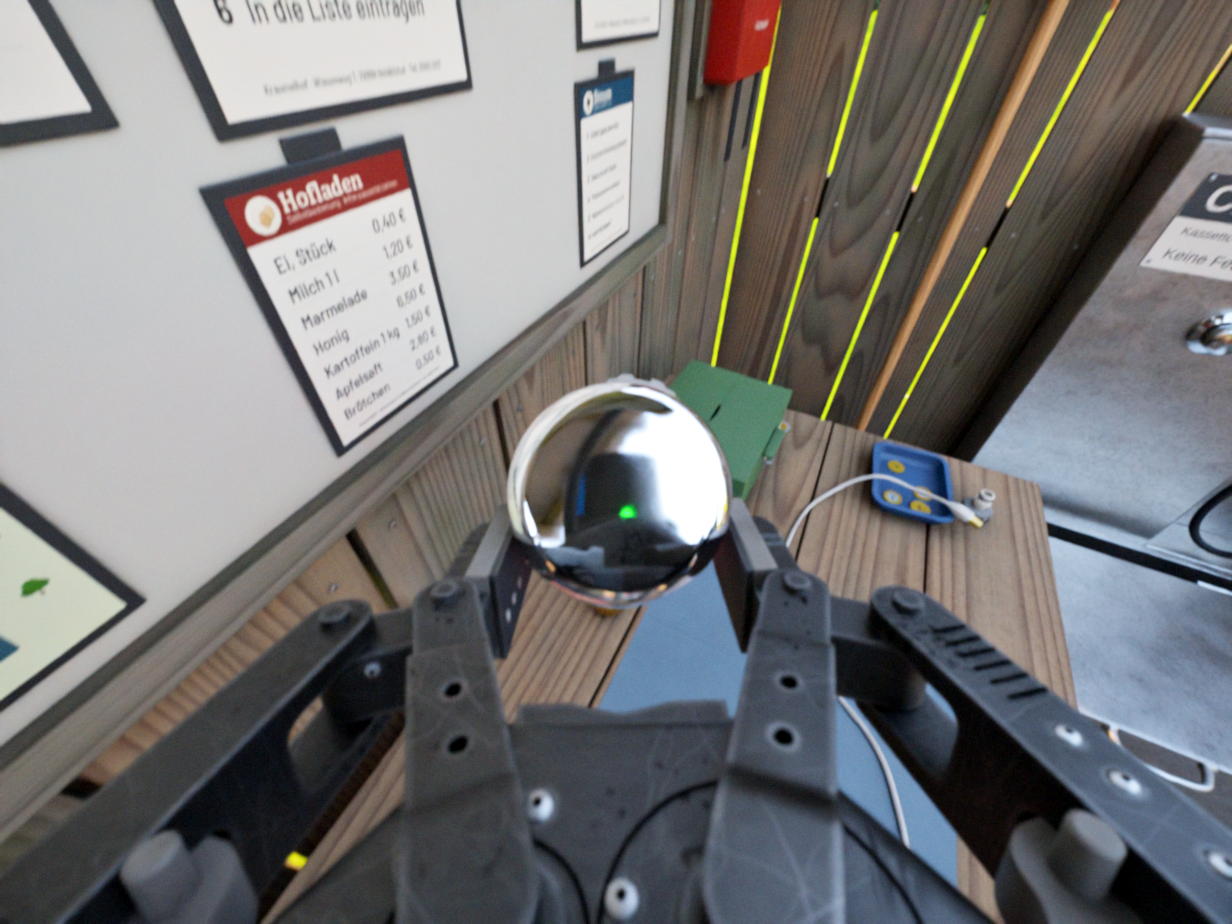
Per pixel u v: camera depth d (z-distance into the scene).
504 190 0.362
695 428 0.111
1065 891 0.055
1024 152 0.834
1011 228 0.903
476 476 0.482
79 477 0.195
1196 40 0.689
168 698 0.274
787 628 0.085
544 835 0.056
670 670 0.487
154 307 0.199
